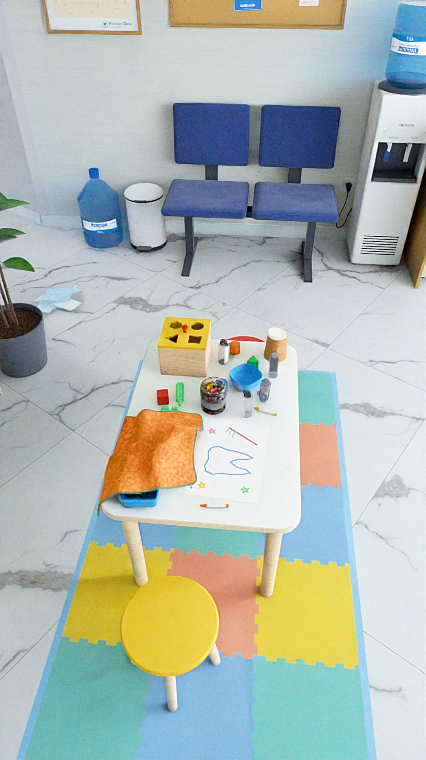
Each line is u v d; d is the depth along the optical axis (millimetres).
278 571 1843
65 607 1755
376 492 2094
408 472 2166
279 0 2760
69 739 1477
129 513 1439
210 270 3336
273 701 1546
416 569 1854
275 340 1840
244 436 1643
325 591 1790
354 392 2515
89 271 3329
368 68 2938
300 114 3051
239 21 2838
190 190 3163
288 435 1646
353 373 2615
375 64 2921
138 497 1475
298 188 3183
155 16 2865
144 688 1572
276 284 3215
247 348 1963
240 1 2778
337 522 1987
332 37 2855
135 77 3077
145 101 3160
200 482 1514
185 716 1518
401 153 2990
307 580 1819
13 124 3354
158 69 3038
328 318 2956
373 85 2992
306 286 3198
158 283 3225
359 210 3158
